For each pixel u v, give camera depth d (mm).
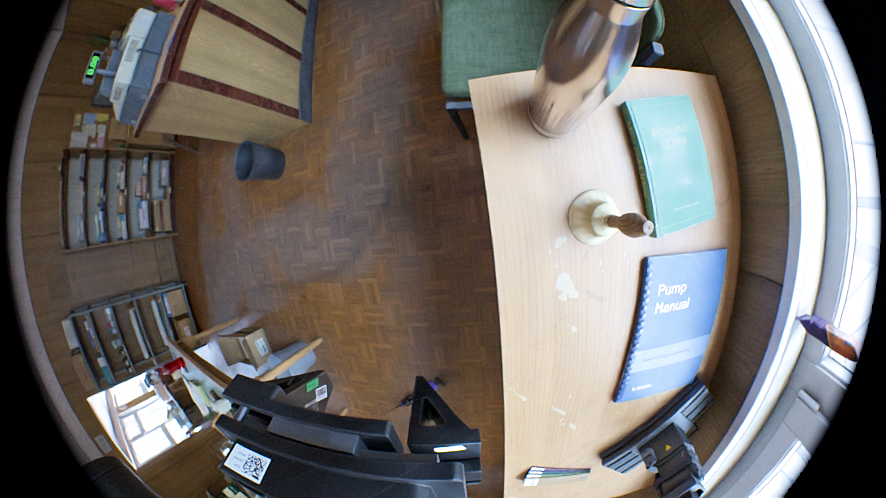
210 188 1654
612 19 92
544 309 357
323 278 1345
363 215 1243
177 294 1843
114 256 1139
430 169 1140
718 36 185
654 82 279
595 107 202
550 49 155
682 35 290
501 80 345
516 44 585
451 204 1129
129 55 256
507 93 345
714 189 262
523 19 569
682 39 296
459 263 1141
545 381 363
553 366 358
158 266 1808
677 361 283
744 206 246
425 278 1187
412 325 1227
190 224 1842
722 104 235
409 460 60
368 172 1218
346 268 1296
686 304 280
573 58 139
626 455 284
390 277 1233
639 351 307
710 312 262
